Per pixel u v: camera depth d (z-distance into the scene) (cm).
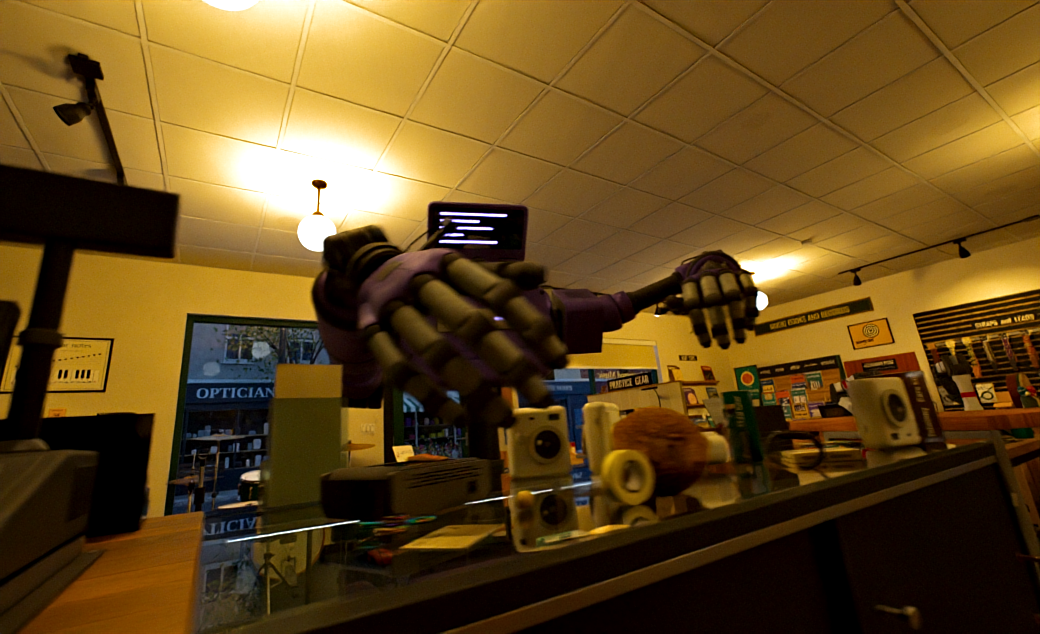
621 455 48.0
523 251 159.2
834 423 158.5
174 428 424.2
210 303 458.9
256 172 316.2
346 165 316.3
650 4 212.0
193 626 25.4
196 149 287.3
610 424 85.7
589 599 32.7
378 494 48.8
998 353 590.9
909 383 91.5
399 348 44.3
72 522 37.7
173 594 28.6
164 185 322.4
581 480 103.9
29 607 27.1
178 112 255.4
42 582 32.2
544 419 87.8
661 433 50.7
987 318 601.8
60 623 25.1
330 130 280.3
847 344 734.1
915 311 665.3
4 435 39.1
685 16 219.7
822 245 544.4
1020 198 456.3
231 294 471.1
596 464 84.0
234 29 208.1
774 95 279.4
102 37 207.4
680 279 156.0
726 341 85.2
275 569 319.1
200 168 306.6
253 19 204.0
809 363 768.5
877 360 697.2
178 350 434.3
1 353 38.9
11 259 390.0
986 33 244.4
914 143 343.9
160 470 404.1
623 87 263.6
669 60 246.0
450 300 42.4
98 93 236.0
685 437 50.4
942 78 276.5
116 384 403.9
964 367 251.7
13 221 42.5
